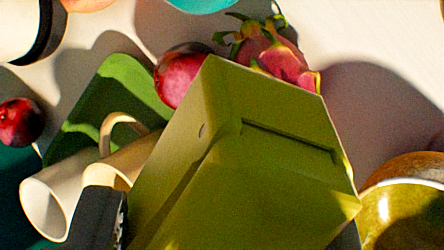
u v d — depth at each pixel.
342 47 0.450
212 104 0.118
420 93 0.428
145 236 0.136
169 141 0.135
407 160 0.406
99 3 0.529
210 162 0.108
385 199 0.461
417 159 0.402
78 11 0.547
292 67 0.424
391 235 0.469
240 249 0.110
